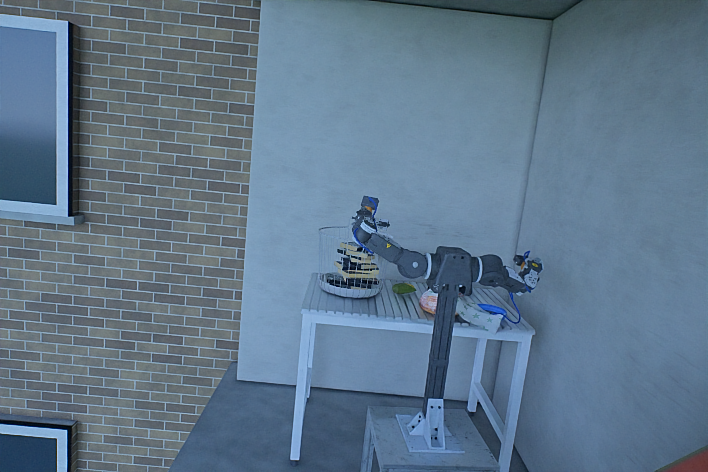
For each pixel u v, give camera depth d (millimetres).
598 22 2247
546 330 2475
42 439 3423
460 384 3182
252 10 3065
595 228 2089
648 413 1625
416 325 2286
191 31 3084
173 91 3146
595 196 2116
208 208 3275
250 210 2983
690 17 1612
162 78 3132
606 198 2024
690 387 1447
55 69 3004
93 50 3101
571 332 2210
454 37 2819
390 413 2081
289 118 2891
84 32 3082
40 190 3129
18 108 3043
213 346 3440
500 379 3074
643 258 1735
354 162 2937
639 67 1879
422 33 2814
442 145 2922
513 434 2388
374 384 3179
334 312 2276
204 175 3237
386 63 2841
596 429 1927
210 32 3086
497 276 1802
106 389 3491
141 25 3077
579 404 2077
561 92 2581
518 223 3004
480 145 2923
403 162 2938
